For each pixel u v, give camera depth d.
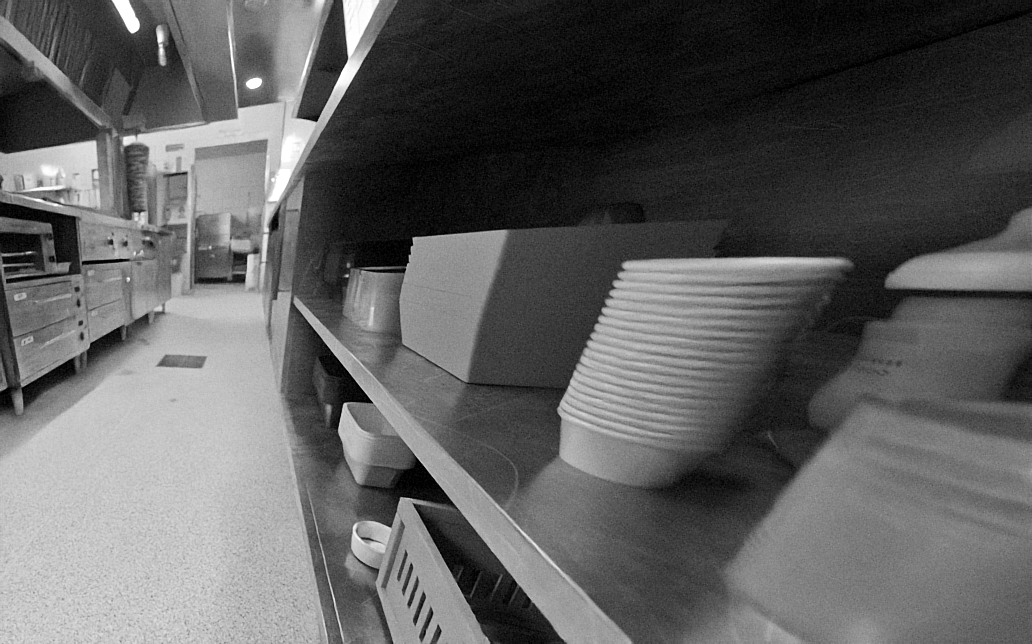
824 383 0.323
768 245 0.543
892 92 0.446
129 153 3.359
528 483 0.207
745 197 0.573
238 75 2.939
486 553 0.432
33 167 5.861
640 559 0.156
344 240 1.022
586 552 0.160
